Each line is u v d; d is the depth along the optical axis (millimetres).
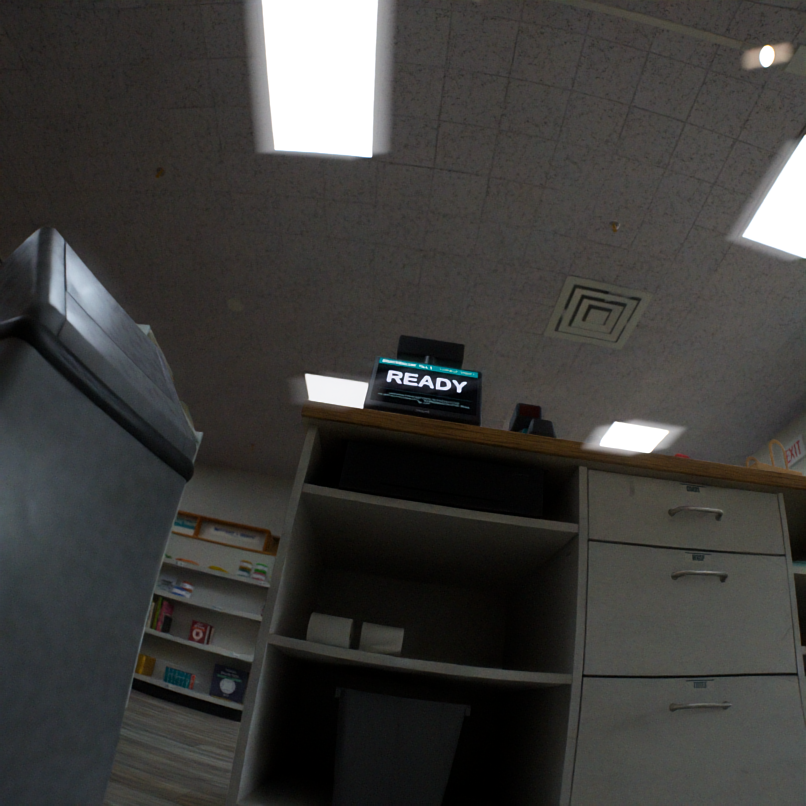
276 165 2760
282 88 2323
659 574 984
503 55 2049
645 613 941
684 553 1008
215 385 4910
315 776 1183
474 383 1478
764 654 888
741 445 4445
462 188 2749
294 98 2371
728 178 2314
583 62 1997
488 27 1940
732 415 4075
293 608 1117
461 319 3664
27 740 415
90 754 484
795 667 871
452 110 2349
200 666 3643
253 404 5110
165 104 2424
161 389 754
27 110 2429
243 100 2402
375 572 1516
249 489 6503
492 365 4050
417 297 3546
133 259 3537
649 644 908
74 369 531
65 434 523
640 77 1992
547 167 2539
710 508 1064
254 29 2044
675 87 1983
